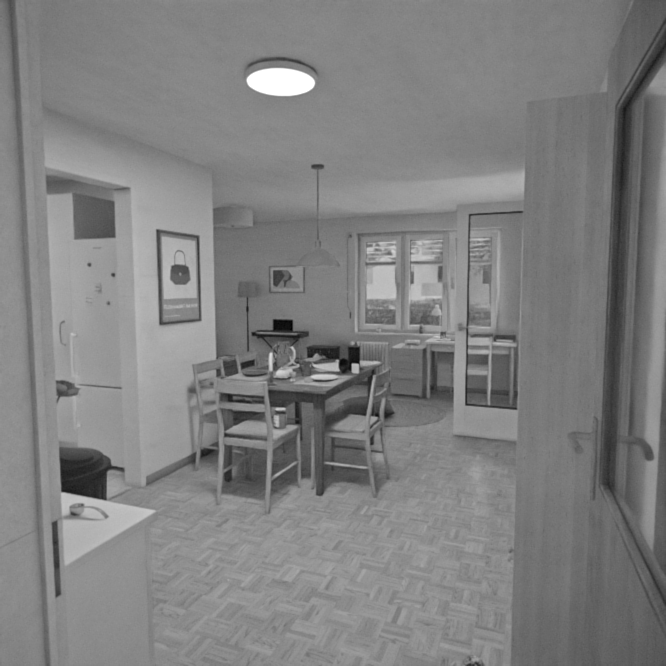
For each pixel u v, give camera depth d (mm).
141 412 3626
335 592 2397
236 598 2353
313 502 3403
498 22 1958
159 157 3741
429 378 6529
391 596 2365
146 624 1313
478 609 2268
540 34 2052
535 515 1634
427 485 3691
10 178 698
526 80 2508
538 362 1594
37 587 754
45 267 752
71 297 4006
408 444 4657
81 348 4011
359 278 7493
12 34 693
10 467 710
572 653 1627
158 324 3783
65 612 802
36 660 756
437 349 6467
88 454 2596
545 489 1616
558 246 1547
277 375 3794
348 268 7427
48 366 761
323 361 4683
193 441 4220
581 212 1517
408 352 6622
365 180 4837
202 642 2061
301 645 2043
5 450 702
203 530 3014
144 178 3604
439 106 2865
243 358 4628
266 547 2815
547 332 1577
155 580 2499
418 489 3618
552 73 2427
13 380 710
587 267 1523
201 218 4234
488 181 4896
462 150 3786
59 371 4215
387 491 3584
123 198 3496
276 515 3210
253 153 3856
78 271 3958
